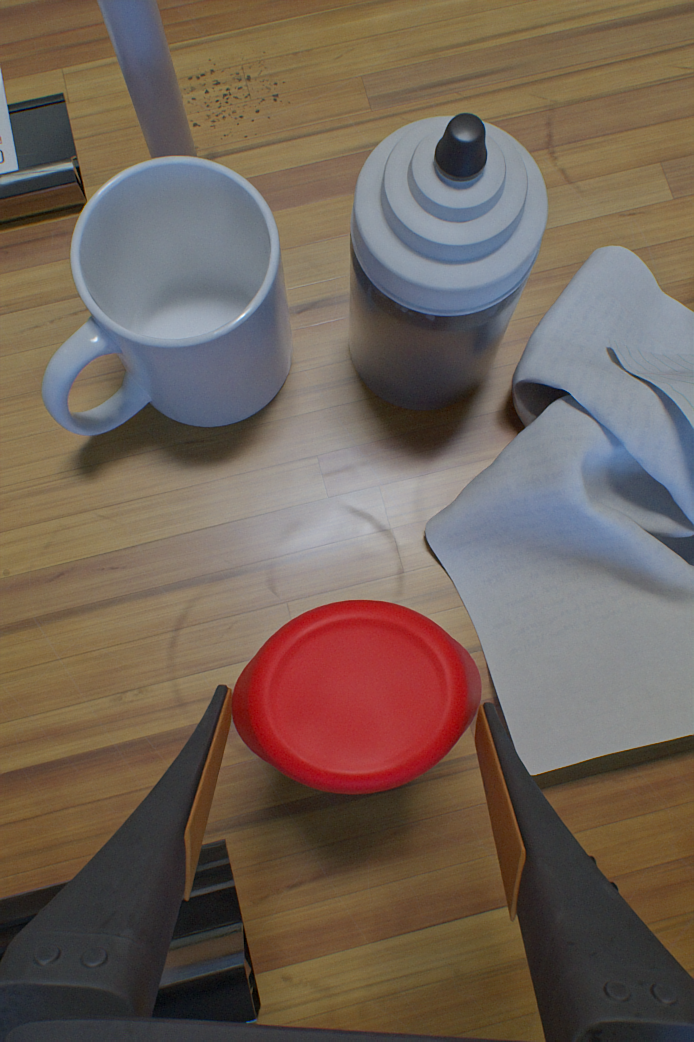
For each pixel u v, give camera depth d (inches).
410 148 11.80
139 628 15.84
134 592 15.97
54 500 16.31
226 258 16.24
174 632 15.82
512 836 8.20
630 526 14.39
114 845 7.45
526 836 8.04
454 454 16.47
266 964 14.72
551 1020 6.63
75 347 13.43
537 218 12.10
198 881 14.94
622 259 16.62
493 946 14.77
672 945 14.77
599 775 15.32
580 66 18.11
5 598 15.95
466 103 17.94
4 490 16.35
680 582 14.71
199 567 16.05
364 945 14.78
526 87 18.01
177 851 7.60
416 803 15.23
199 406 15.41
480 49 18.19
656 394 14.11
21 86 18.04
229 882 14.93
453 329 13.09
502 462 14.96
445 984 14.66
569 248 17.30
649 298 16.77
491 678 15.65
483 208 11.46
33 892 14.87
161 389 14.86
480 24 18.31
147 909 6.80
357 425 16.59
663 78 18.05
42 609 15.91
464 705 9.71
